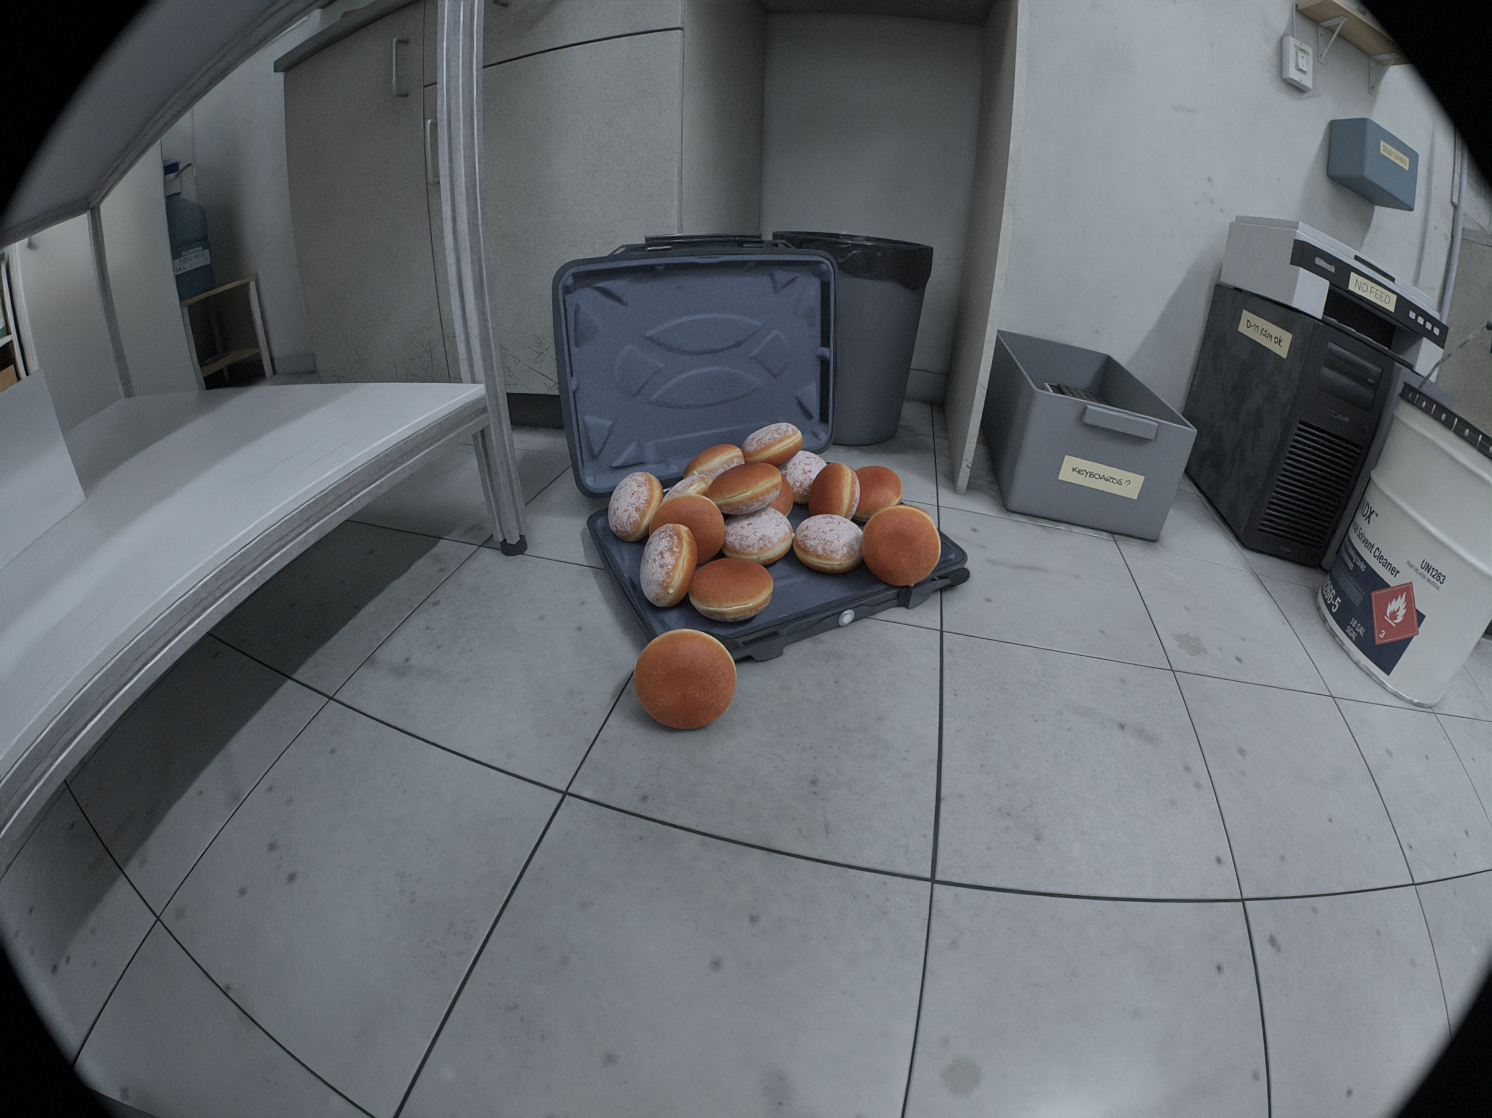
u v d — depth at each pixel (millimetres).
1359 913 282
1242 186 772
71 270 677
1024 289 1084
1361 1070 166
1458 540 376
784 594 659
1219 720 502
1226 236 852
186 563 292
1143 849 392
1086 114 821
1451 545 387
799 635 599
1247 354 798
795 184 1083
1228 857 370
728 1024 303
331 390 612
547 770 460
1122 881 371
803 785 461
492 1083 251
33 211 380
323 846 367
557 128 687
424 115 692
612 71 623
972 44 805
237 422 546
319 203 813
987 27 725
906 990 320
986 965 330
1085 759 476
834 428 897
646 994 316
